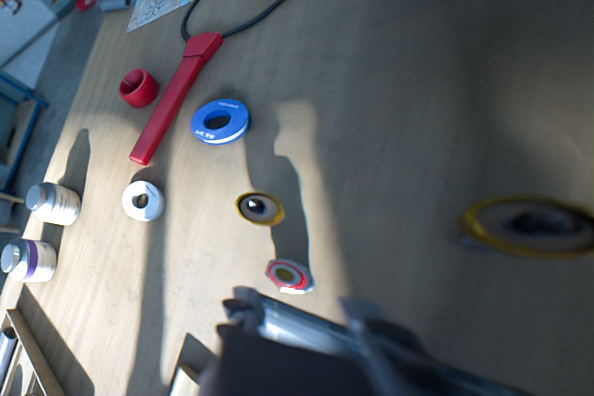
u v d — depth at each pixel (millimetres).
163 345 214
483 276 113
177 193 254
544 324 100
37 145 2379
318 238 160
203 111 248
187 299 211
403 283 130
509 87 124
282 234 176
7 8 3249
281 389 50
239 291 135
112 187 336
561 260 102
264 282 175
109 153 367
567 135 109
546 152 112
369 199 149
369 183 151
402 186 141
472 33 139
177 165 265
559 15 120
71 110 521
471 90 133
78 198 381
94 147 404
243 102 231
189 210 237
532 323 102
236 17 270
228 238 202
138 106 338
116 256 289
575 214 81
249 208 148
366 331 90
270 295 170
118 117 379
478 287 113
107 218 323
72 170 434
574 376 93
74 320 308
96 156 391
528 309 103
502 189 117
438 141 136
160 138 288
